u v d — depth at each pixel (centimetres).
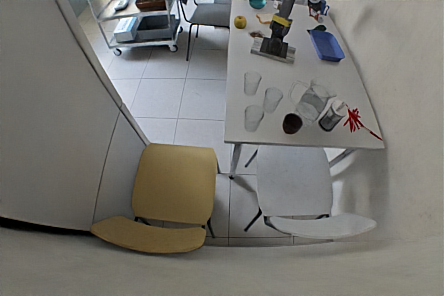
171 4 156.8
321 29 116.5
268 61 97.8
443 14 42.9
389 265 27.6
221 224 130.6
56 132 49.9
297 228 64.5
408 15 60.6
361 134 82.5
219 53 201.8
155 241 58.4
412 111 66.1
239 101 85.3
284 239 128.1
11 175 32.6
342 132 82.2
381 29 80.3
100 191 76.4
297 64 98.6
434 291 11.3
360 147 79.7
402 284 16.5
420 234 55.6
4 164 30.5
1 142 29.6
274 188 98.8
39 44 37.6
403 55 68.4
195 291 22.7
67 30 47.4
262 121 81.7
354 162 109.0
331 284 23.7
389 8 71.3
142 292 19.3
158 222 127.9
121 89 175.0
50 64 43.6
